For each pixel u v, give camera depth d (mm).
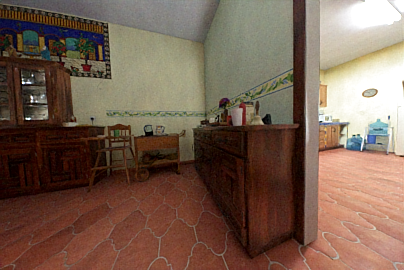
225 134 765
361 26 2124
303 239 697
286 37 746
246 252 674
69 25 1711
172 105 2263
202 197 1222
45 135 1389
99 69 1852
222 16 1573
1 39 1477
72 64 1741
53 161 1421
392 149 2642
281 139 657
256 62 1009
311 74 662
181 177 1743
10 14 1494
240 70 1238
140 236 799
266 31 893
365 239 715
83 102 1806
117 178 1794
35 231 858
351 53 2968
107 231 847
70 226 902
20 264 630
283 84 780
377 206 992
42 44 1619
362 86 3124
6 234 828
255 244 619
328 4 1717
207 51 2230
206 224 880
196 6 1690
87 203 1189
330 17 1934
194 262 632
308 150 677
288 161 683
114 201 1208
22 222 948
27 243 761
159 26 1995
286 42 747
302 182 683
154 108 2156
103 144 1862
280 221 678
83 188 1513
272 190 647
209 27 2055
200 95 2449
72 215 1022
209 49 2119
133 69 2019
